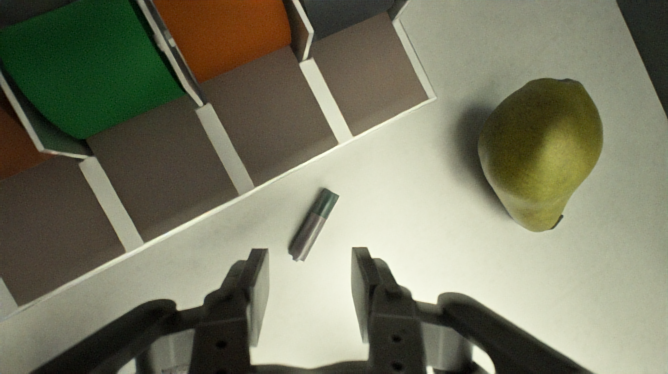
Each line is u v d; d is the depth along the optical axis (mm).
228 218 195
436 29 221
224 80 167
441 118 220
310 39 152
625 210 245
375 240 210
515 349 81
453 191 221
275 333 198
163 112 162
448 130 221
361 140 210
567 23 239
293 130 173
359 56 180
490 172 193
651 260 248
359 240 209
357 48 180
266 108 170
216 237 194
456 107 222
